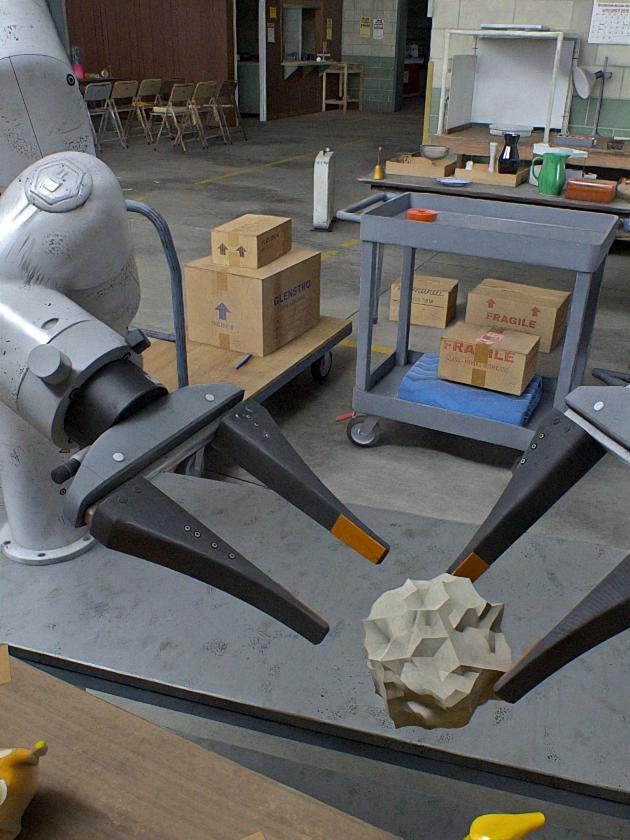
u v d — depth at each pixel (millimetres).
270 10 12171
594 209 3171
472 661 359
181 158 8873
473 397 2536
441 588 381
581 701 712
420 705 368
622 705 708
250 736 1604
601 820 1439
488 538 422
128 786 544
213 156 9055
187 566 382
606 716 696
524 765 648
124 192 6951
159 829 515
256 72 12667
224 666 744
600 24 5009
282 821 522
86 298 494
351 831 517
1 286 430
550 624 806
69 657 750
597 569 892
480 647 366
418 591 388
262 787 546
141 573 869
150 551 379
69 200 443
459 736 674
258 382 2657
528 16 5191
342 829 518
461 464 2646
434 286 3846
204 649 764
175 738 583
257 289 2741
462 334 2566
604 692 722
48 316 425
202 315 2917
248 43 15525
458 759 661
